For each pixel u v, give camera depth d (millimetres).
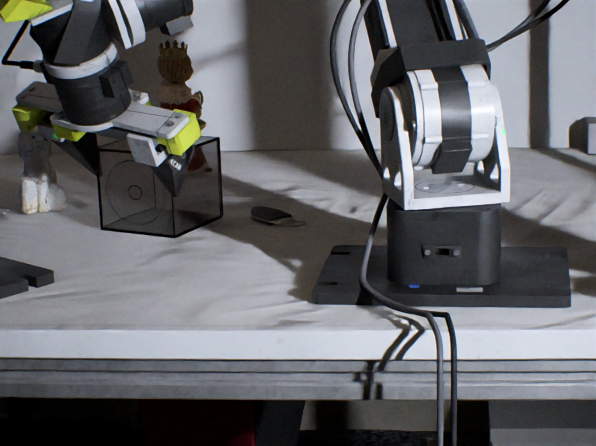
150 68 1543
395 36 1064
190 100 1443
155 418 1940
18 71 1557
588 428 2365
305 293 1054
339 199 1332
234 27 1523
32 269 1104
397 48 1059
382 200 1068
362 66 1522
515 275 1050
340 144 1548
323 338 973
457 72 1022
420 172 1431
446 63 1022
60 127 1160
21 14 1057
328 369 990
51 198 1310
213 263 1138
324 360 988
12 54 1553
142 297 1056
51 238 1228
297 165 1480
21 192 1310
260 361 993
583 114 1515
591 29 1489
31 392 1016
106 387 1009
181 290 1070
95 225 1266
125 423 2799
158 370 1002
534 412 2442
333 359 978
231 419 1928
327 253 1156
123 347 988
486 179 1060
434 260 1029
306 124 1545
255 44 1526
